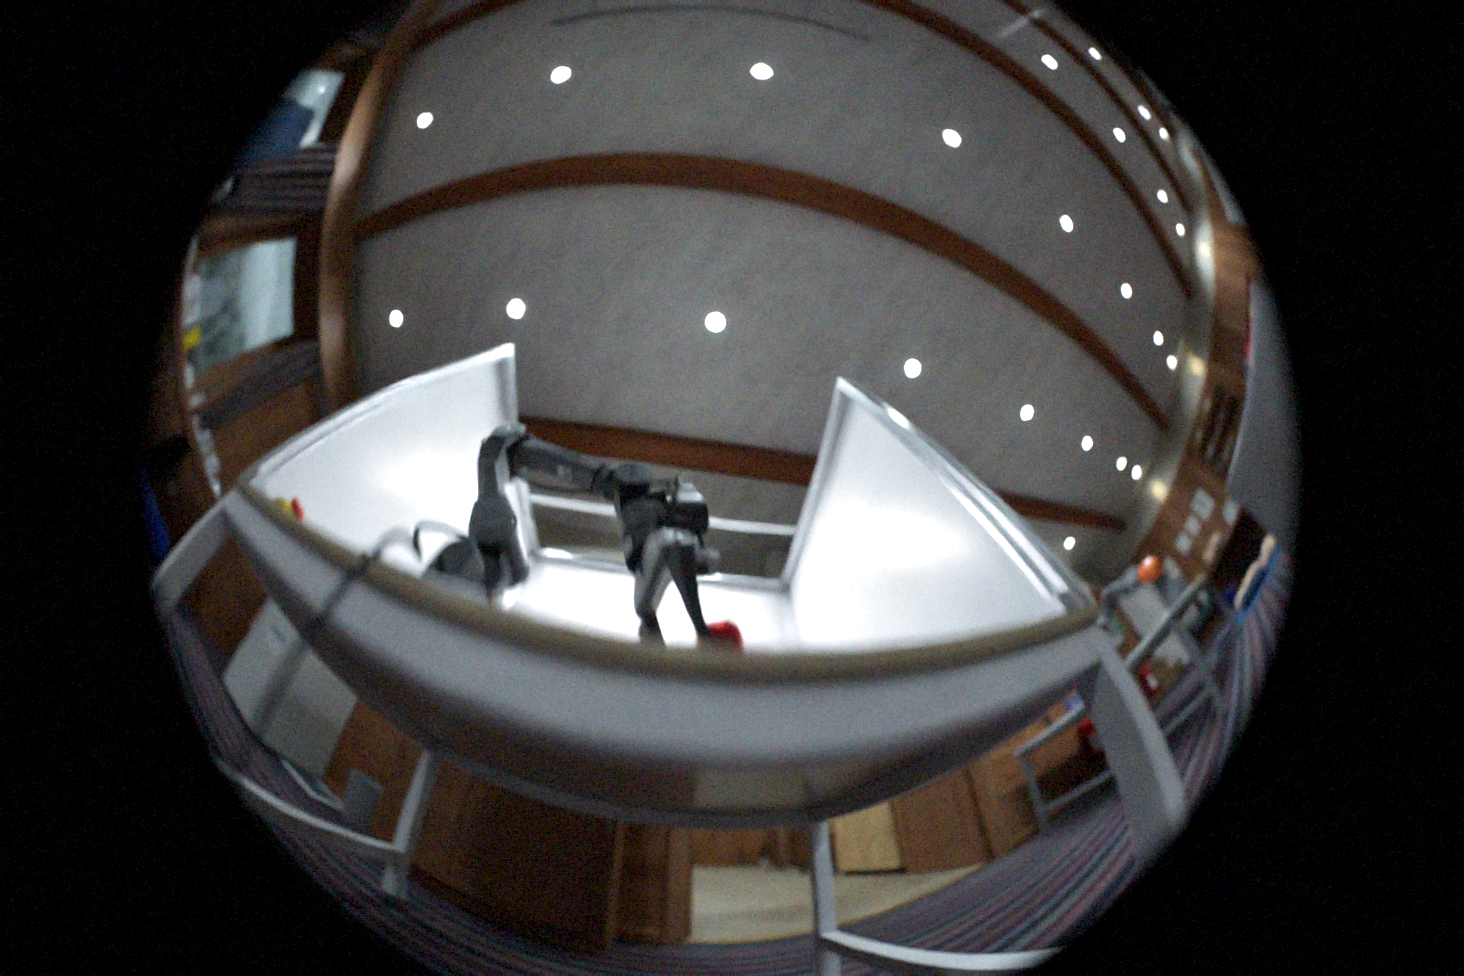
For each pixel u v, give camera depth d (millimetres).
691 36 897
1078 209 1159
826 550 1190
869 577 845
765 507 2653
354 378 1832
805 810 660
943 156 1288
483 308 1873
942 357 2038
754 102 1238
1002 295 1751
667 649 180
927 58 780
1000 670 175
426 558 761
